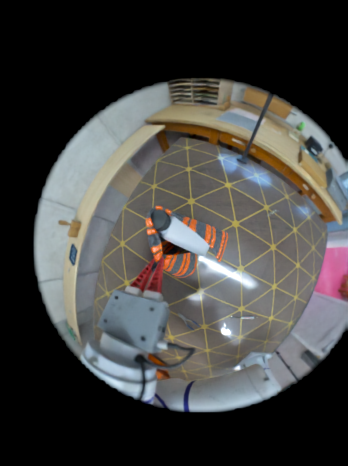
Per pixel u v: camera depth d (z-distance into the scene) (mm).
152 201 451
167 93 272
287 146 372
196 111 393
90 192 411
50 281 244
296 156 368
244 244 439
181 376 391
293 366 485
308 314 680
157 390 53
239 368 378
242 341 411
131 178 723
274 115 336
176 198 451
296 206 448
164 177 458
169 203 450
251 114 395
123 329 81
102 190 408
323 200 378
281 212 446
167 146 771
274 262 434
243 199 449
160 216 179
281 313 418
